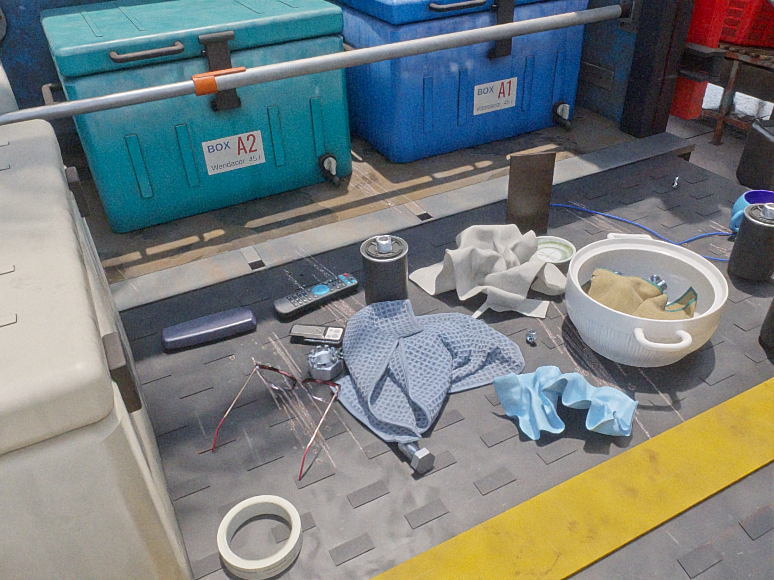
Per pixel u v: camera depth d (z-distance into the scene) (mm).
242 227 1370
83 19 1332
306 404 931
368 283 1058
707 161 3266
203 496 806
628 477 797
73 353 442
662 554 719
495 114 1656
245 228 1366
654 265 1074
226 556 709
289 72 1273
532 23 1482
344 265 1233
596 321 935
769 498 775
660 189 1439
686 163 1547
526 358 994
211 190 1409
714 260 1198
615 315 907
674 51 1578
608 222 1329
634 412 838
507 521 752
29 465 446
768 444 831
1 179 686
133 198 1335
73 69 1163
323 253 1279
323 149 1484
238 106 1328
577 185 1473
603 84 1777
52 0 1555
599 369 968
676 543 728
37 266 537
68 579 515
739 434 846
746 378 940
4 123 1094
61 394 427
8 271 531
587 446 848
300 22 1315
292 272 1219
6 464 442
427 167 1584
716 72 1575
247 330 1071
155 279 1217
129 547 529
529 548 723
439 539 744
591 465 822
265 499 769
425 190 1481
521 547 724
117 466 484
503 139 1712
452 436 871
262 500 768
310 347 1034
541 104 1709
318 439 873
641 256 1073
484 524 750
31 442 437
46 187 665
